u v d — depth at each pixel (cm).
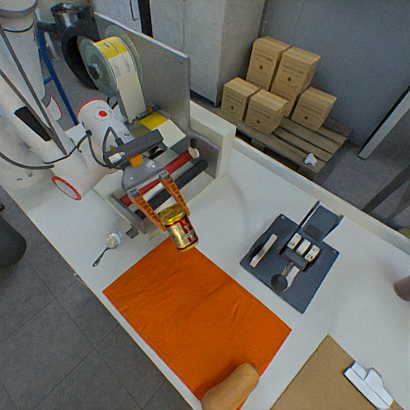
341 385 51.5
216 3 182.6
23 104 44.1
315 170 192.7
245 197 79.0
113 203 71.6
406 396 51.2
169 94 67.4
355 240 71.8
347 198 196.6
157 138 48.3
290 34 214.1
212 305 59.6
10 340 130.6
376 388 50.6
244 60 240.6
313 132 219.5
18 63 38.7
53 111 75.4
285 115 230.2
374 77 192.9
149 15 245.5
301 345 55.6
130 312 57.8
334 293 62.7
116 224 71.2
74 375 123.3
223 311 58.9
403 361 54.8
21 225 169.5
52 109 74.8
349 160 221.9
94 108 52.6
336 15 185.1
